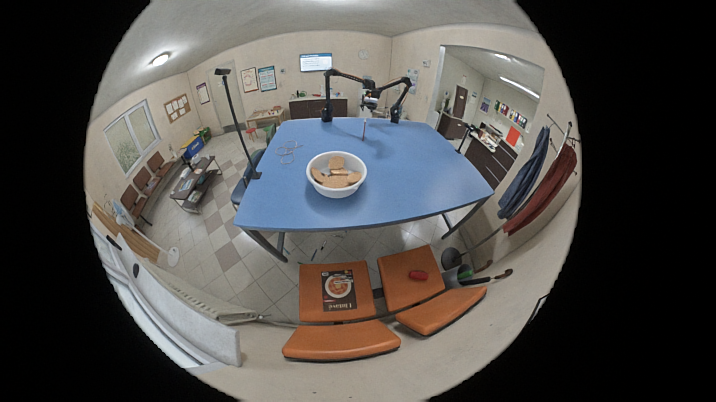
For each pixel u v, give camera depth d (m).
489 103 2.326
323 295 0.649
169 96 1.595
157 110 1.321
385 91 3.216
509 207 0.440
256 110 3.286
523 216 0.270
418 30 1.330
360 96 3.002
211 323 0.143
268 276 1.028
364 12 1.147
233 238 1.288
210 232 1.281
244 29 1.250
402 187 0.758
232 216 1.515
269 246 0.852
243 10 0.672
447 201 0.656
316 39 2.271
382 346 0.207
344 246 1.316
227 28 0.959
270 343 0.285
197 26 0.487
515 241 0.409
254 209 0.645
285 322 0.691
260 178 0.819
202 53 1.414
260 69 2.568
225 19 0.691
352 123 1.446
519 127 1.373
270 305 0.802
